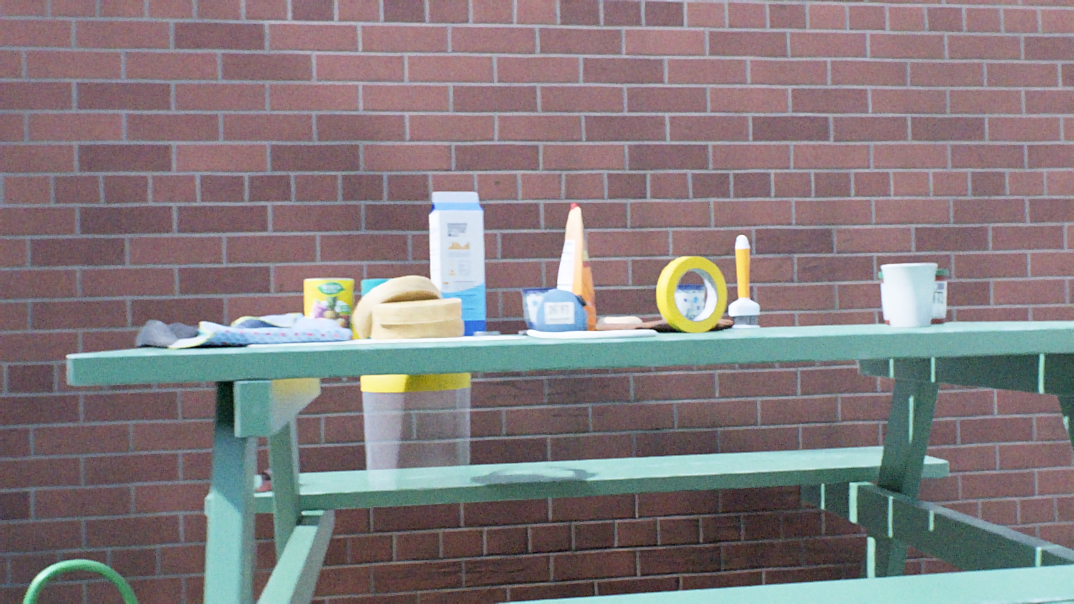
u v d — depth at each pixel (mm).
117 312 2164
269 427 1137
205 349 1224
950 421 2435
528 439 2286
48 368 2142
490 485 1944
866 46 2420
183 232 2186
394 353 1159
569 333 1247
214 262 2194
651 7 2345
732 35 2372
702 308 1851
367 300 1464
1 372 2128
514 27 2298
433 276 1834
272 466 1712
